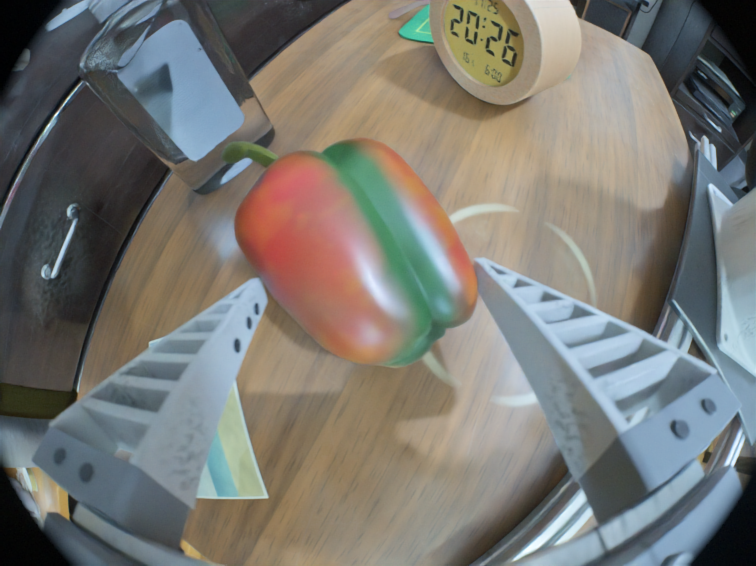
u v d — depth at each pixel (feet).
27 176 0.318
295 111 0.640
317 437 0.409
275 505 0.374
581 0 1.742
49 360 0.498
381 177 0.286
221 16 0.656
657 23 1.540
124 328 0.509
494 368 0.414
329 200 0.259
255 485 0.385
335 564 0.328
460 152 0.544
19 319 0.373
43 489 0.446
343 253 0.251
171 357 0.193
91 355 0.499
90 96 0.413
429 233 0.282
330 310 0.260
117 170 0.627
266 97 0.681
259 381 0.446
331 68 0.691
